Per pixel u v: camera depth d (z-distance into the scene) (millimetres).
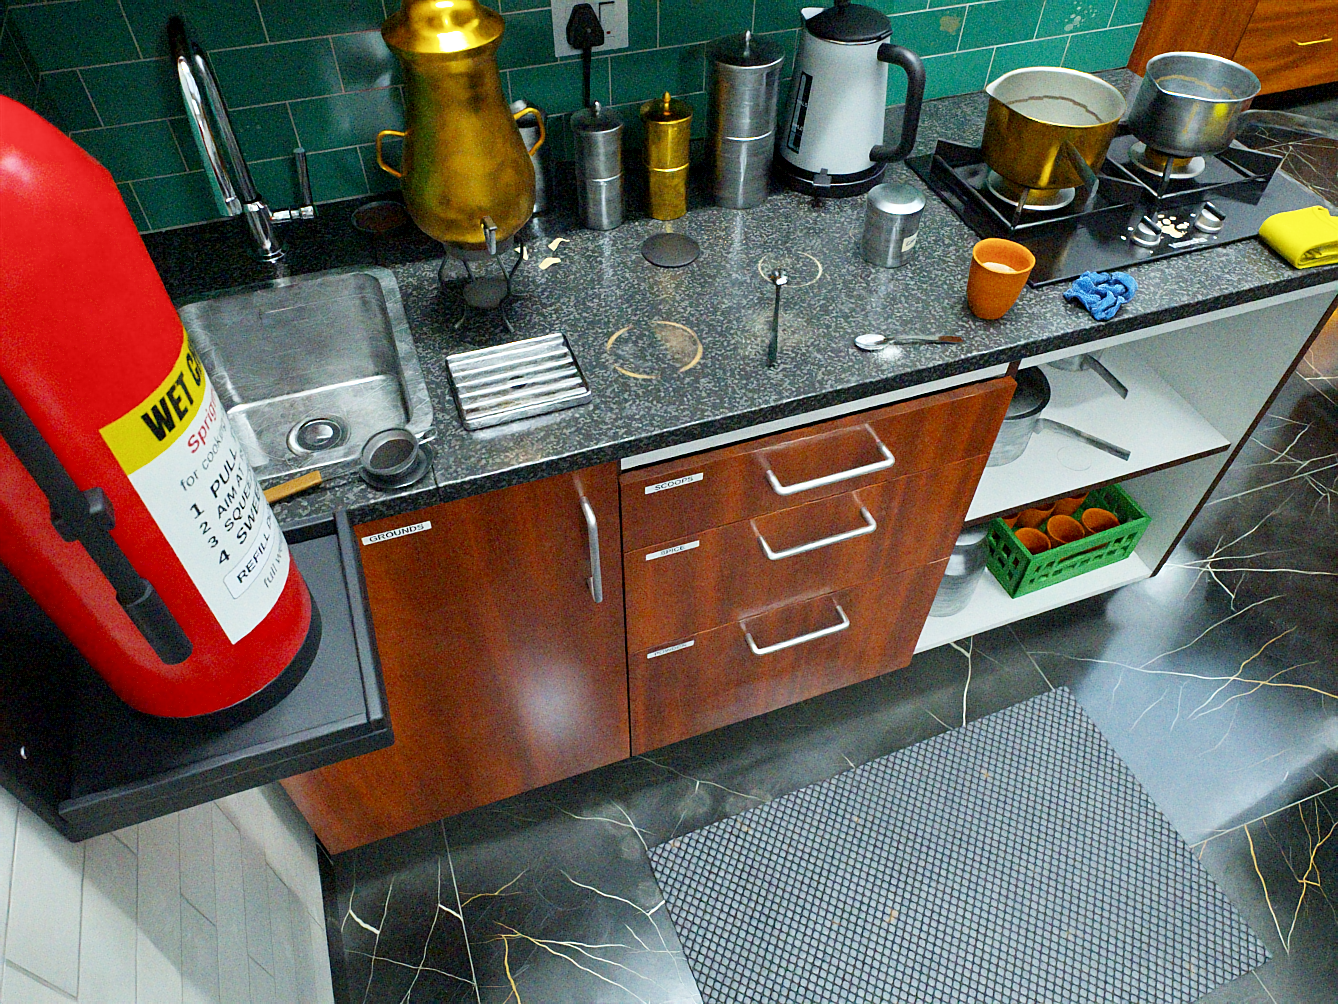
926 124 1544
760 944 1546
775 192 1399
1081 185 1409
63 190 472
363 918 1570
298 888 1364
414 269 1258
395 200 1369
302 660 771
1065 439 1654
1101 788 1733
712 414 1081
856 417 1203
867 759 1771
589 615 1294
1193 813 1710
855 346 1166
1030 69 1357
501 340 1163
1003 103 1283
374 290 1262
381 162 1007
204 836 1026
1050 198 1371
